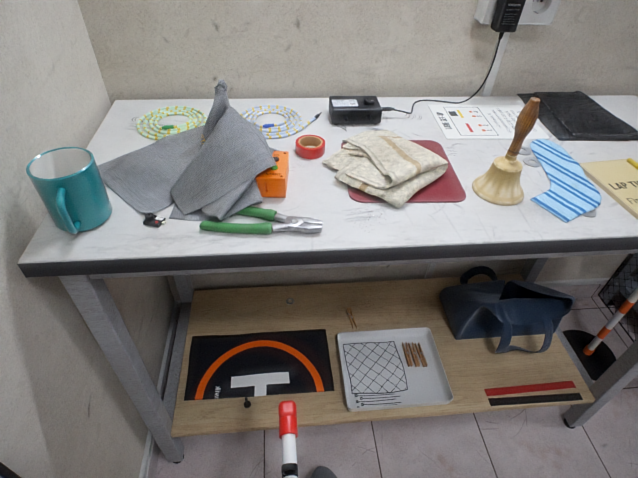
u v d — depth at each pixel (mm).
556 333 1250
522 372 1130
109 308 671
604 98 973
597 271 1486
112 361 746
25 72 603
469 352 1171
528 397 1077
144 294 1082
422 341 1189
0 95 546
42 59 649
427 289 1337
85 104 790
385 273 1383
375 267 1358
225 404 1038
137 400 849
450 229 611
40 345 614
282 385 1077
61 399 665
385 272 1380
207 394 1053
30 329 591
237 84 908
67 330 692
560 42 912
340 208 638
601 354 1371
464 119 866
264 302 1277
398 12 840
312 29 846
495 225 621
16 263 566
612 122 871
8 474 373
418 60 910
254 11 814
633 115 912
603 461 1138
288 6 813
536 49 918
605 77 979
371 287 1335
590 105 932
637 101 967
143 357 1055
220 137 598
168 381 1097
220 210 583
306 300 1288
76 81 758
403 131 824
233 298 1284
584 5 864
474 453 1143
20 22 596
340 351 1152
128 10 792
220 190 603
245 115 839
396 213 634
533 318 1116
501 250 605
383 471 1102
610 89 1001
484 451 1148
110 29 811
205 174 605
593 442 1175
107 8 786
